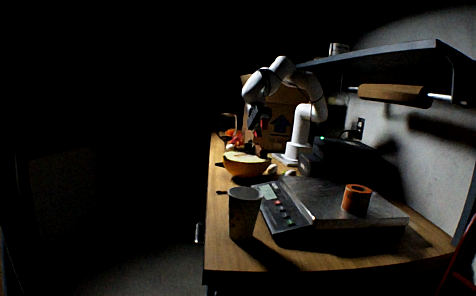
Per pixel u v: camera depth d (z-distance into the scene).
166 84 2.837
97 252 1.808
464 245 0.458
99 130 2.730
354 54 0.913
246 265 0.524
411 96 0.716
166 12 2.806
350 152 1.045
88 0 2.622
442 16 0.735
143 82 2.853
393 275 0.561
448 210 0.732
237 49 2.998
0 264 0.276
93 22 2.708
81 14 2.655
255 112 1.039
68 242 1.681
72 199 1.706
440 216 0.768
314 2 1.239
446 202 0.749
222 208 0.776
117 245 1.962
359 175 1.068
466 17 0.603
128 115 3.029
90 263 1.659
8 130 2.515
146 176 3.218
